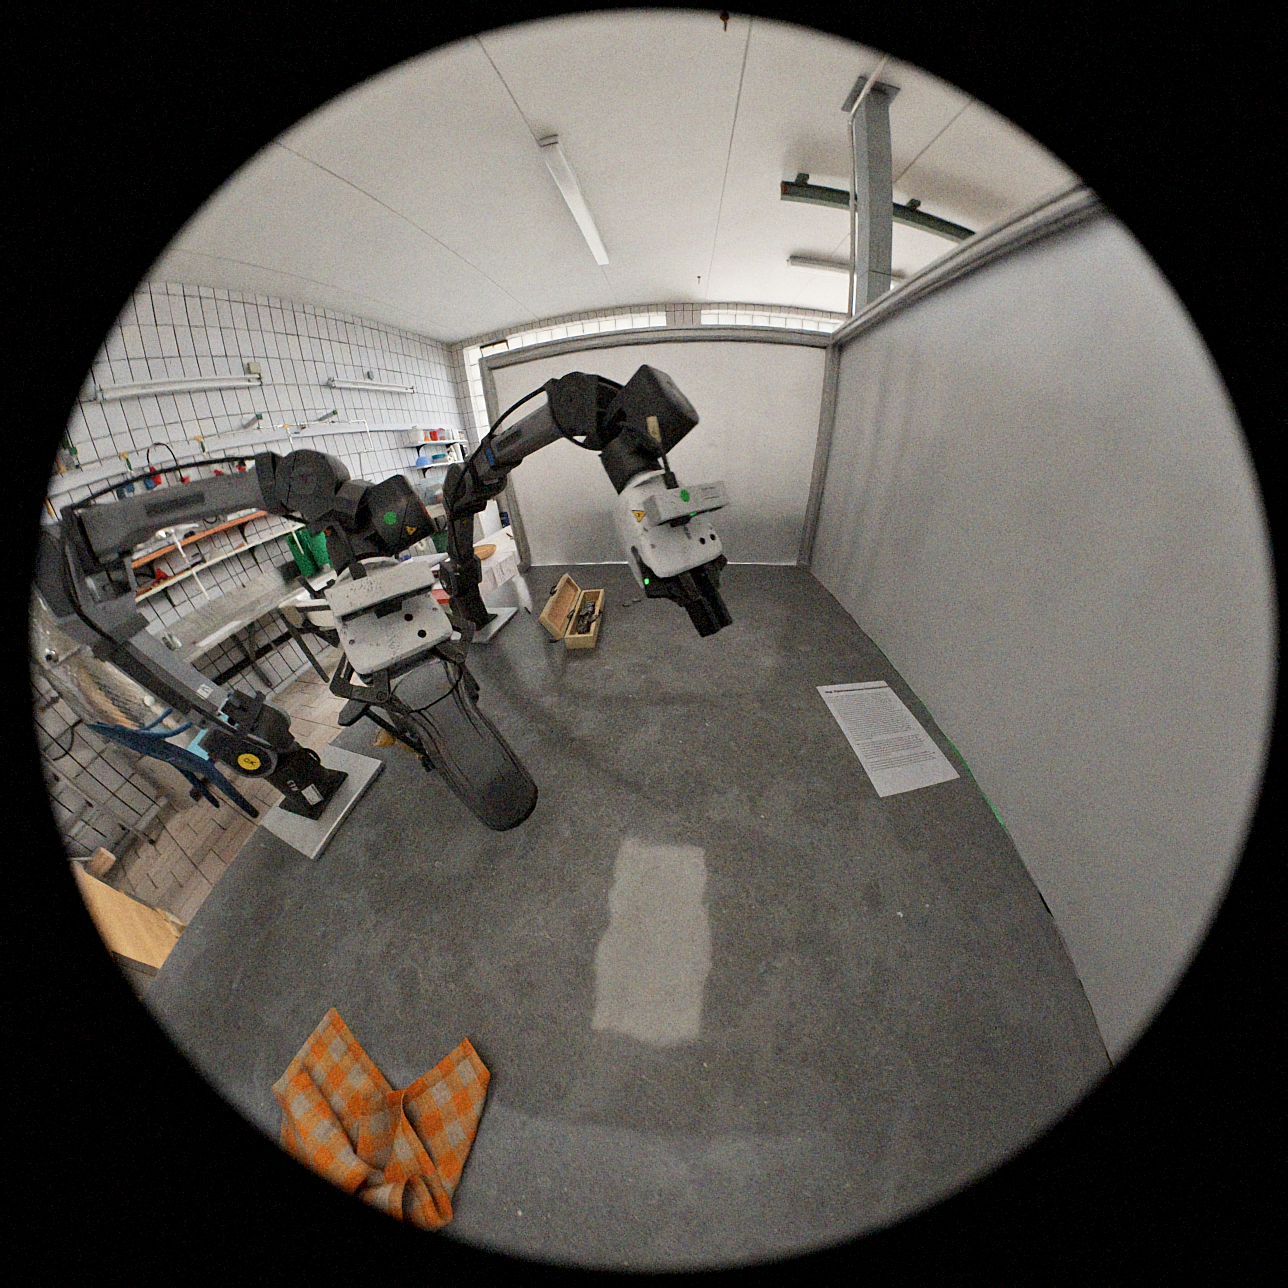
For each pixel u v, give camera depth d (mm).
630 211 1388
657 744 404
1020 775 236
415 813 308
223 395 986
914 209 891
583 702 477
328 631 2057
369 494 225
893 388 432
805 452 778
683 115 592
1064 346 129
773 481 838
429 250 1364
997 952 145
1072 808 163
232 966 108
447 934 206
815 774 348
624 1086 122
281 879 203
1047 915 149
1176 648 86
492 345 3404
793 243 1656
